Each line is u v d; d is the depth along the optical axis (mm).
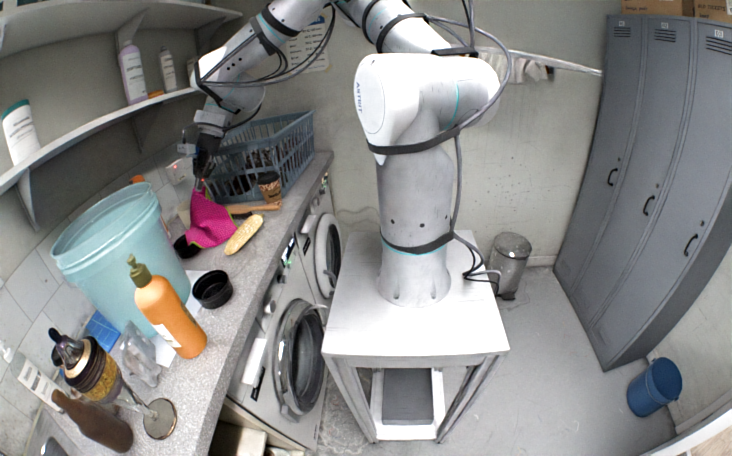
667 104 552
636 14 499
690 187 525
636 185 858
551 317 1424
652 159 724
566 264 1542
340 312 495
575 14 787
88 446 180
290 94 1184
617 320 990
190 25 737
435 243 426
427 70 279
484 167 1391
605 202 1116
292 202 906
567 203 1484
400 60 273
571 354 1187
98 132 480
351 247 658
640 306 830
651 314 748
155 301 326
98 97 441
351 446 957
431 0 881
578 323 1345
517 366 1206
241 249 697
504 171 1395
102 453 186
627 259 950
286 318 792
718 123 314
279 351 710
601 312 1137
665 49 441
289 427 722
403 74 269
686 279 580
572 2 747
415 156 333
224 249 703
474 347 410
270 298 698
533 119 1194
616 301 1017
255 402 559
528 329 1385
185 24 698
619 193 992
